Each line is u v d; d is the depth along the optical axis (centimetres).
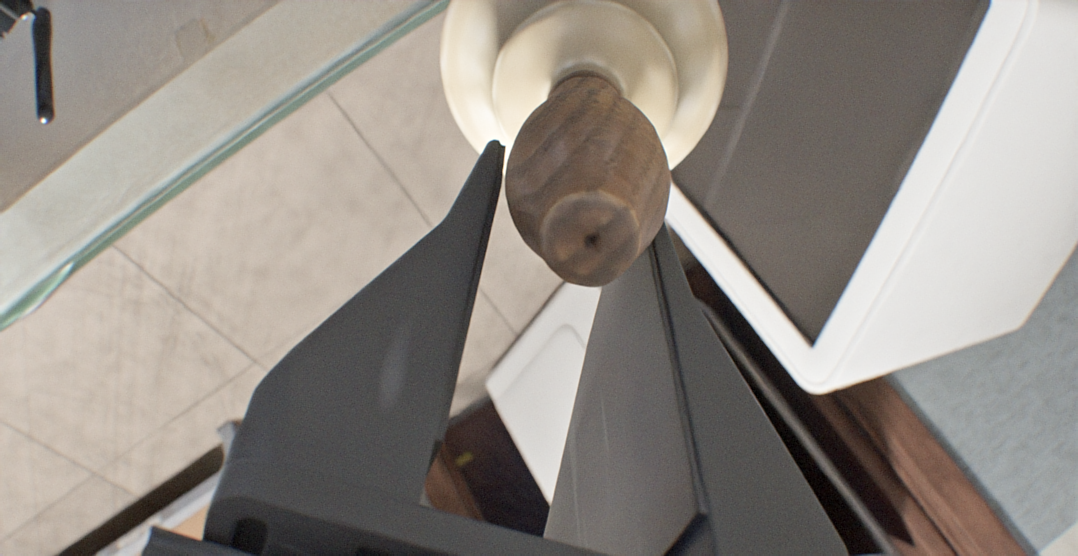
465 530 9.2
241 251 162.8
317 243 169.7
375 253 177.9
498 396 210.6
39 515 185.0
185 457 193.5
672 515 11.4
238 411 191.1
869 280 90.2
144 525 185.9
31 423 166.7
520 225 13.0
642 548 11.9
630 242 11.6
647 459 12.6
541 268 202.9
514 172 13.3
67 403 167.7
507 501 268.1
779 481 11.6
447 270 12.3
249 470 8.8
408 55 150.5
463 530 9.2
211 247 159.2
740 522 10.8
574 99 13.8
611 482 13.6
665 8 23.3
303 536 8.9
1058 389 170.3
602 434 14.5
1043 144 83.0
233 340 176.7
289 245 167.0
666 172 13.4
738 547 10.5
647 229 12.3
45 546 192.8
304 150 154.3
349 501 9.0
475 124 26.2
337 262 175.1
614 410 14.3
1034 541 157.6
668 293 13.9
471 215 13.5
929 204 82.2
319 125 152.2
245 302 171.5
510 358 210.4
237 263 164.3
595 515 13.8
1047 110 78.9
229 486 8.7
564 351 198.6
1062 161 87.4
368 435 9.7
